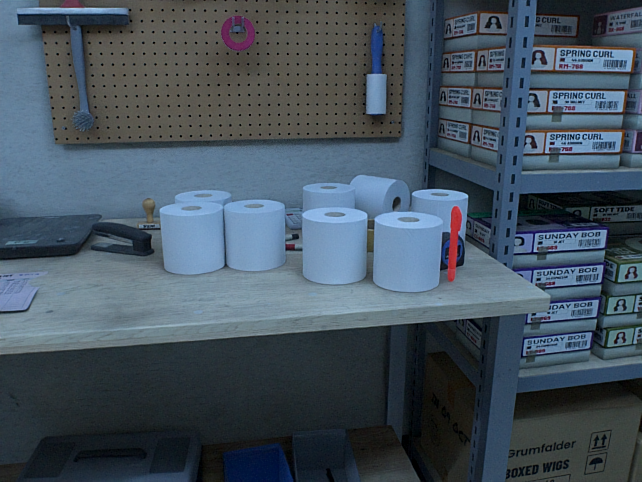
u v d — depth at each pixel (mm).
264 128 1444
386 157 1549
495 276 1023
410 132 1542
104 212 1449
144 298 919
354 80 1452
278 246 1064
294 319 854
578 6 1531
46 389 1552
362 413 1766
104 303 898
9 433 1568
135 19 1317
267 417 1707
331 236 956
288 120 1449
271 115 1438
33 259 1118
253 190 1506
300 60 1413
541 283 1237
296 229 1344
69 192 1419
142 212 1468
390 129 1506
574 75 1123
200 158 1457
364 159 1539
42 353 1522
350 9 1401
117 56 1332
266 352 1646
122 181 1436
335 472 1492
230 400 1667
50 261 1106
